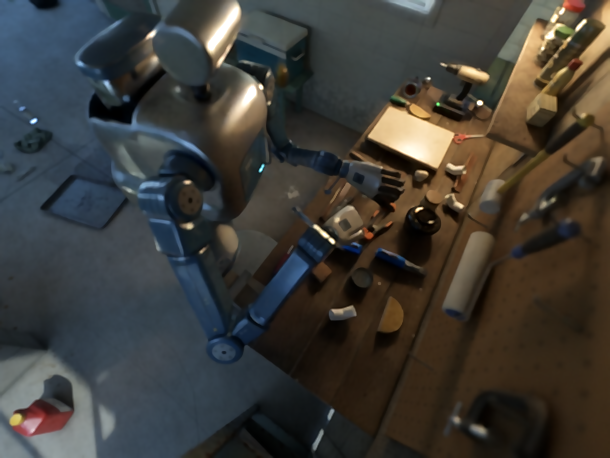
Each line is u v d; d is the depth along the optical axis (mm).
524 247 505
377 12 1957
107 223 2132
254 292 975
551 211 583
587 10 1264
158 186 616
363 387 916
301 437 1548
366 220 1241
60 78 2962
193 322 1817
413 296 1079
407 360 958
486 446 404
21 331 1734
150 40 639
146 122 633
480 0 1625
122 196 2267
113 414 1553
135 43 617
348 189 1310
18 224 2094
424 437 562
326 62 2445
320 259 691
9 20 3459
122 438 1503
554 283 458
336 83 2543
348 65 2358
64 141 2527
